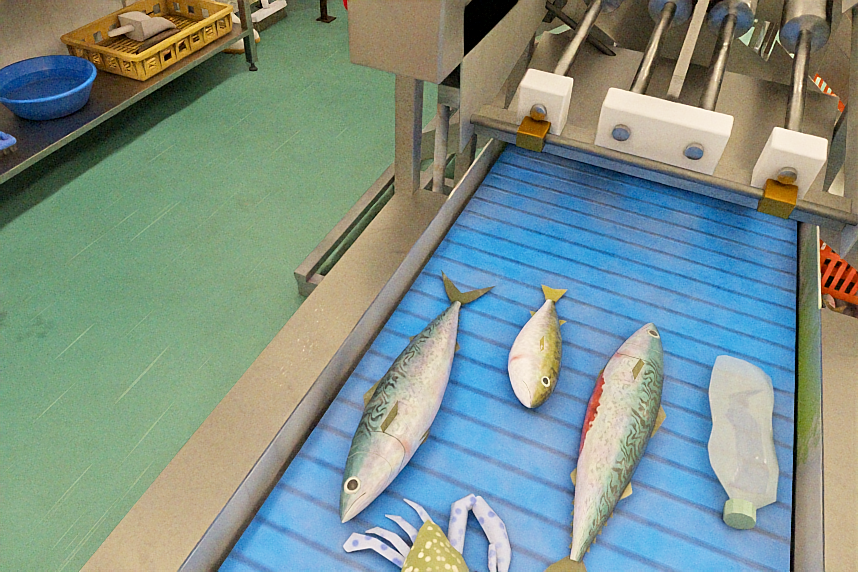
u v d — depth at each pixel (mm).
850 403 698
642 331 787
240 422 645
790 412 747
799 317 882
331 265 1990
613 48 1192
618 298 875
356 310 767
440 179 1075
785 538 632
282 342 725
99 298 1840
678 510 650
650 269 922
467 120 944
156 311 1814
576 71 1177
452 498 649
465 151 1169
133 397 1597
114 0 2718
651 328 795
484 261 918
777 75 1562
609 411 686
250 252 2017
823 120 1071
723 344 822
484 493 655
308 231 2106
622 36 1230
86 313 1795
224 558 613
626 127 867
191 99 2715
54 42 2518
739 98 1110
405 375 706
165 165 2346
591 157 936
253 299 1867
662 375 736
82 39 2633
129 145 2434
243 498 612
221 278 1925
